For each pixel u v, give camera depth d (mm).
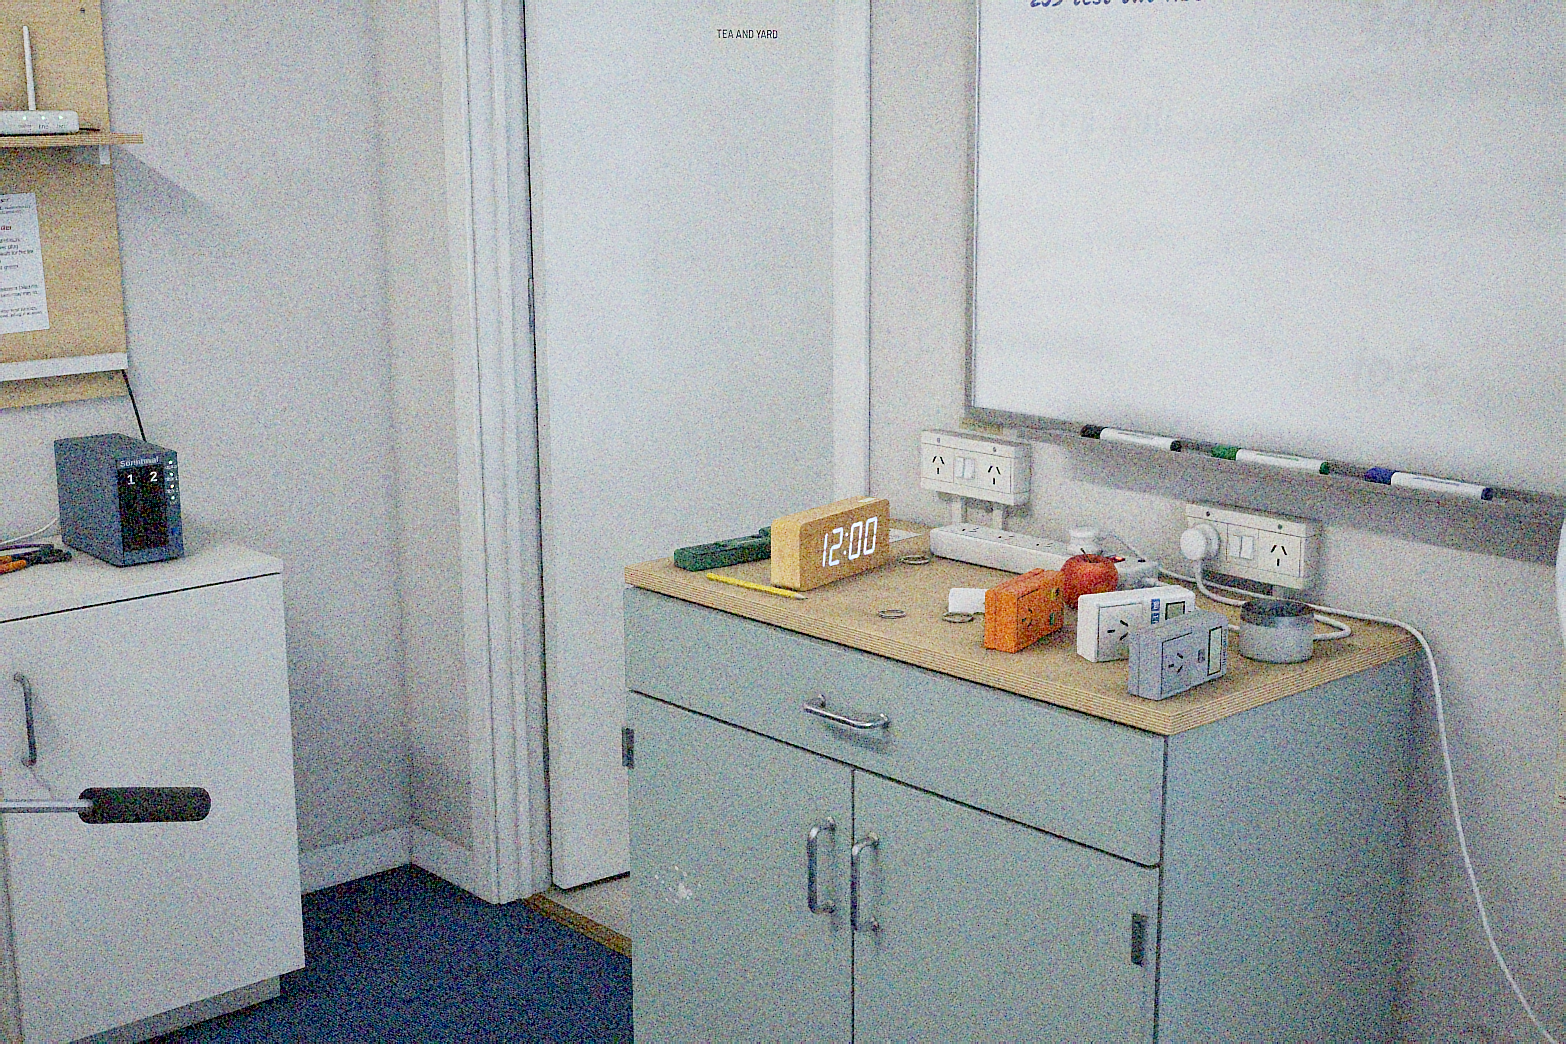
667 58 3507
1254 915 2034
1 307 3149
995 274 2528
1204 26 2248
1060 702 1973
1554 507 2013
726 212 3636
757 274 3701
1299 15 2158
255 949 3156
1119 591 2072
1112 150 2367
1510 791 2120
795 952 2313
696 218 3599
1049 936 2014
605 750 3666
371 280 3589
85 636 2893
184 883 3057
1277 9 2177
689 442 3669
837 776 2215
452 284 3427
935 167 2592
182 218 3338
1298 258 2203
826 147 3751
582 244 3463
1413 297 2107
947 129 2567
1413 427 2129
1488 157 2024
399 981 3318
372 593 3688
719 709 2351
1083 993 1992
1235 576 2300
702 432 3683
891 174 2651
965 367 2582
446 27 3330
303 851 3674
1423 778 2195
